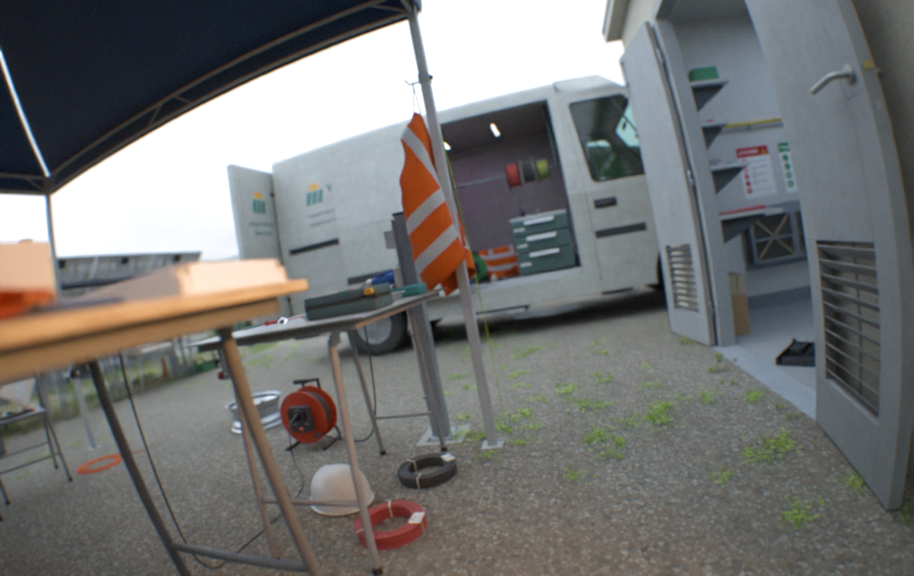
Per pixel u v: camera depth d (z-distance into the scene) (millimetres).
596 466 1458
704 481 1173
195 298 530
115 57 1785
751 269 3189
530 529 1171
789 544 783
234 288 641
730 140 3121
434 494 1496
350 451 1083
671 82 2405
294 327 1067
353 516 1417
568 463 1531
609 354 2940
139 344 461
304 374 4386
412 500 1477
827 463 1019
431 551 1150
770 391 1650
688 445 1424
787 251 3053
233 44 1911
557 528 1147
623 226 3971
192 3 1634
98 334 406
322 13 1832
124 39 1706
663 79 2420
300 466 1942
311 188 4730
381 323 4680
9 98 1798
